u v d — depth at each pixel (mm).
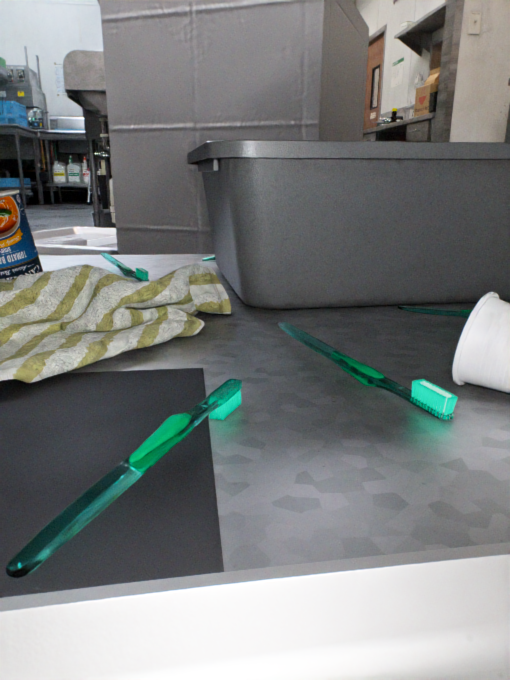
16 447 303
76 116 7853
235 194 563
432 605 176
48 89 7729
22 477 273
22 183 6545
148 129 1378
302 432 324
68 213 5638
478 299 651
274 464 288
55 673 157
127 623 162
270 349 479
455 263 623
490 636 175
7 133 6357
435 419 343
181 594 165
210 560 214
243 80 1265
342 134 1474
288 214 566
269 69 1238
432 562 178
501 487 269
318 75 1206
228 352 470
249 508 250
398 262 610
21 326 496
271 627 167
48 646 158
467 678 166
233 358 455
